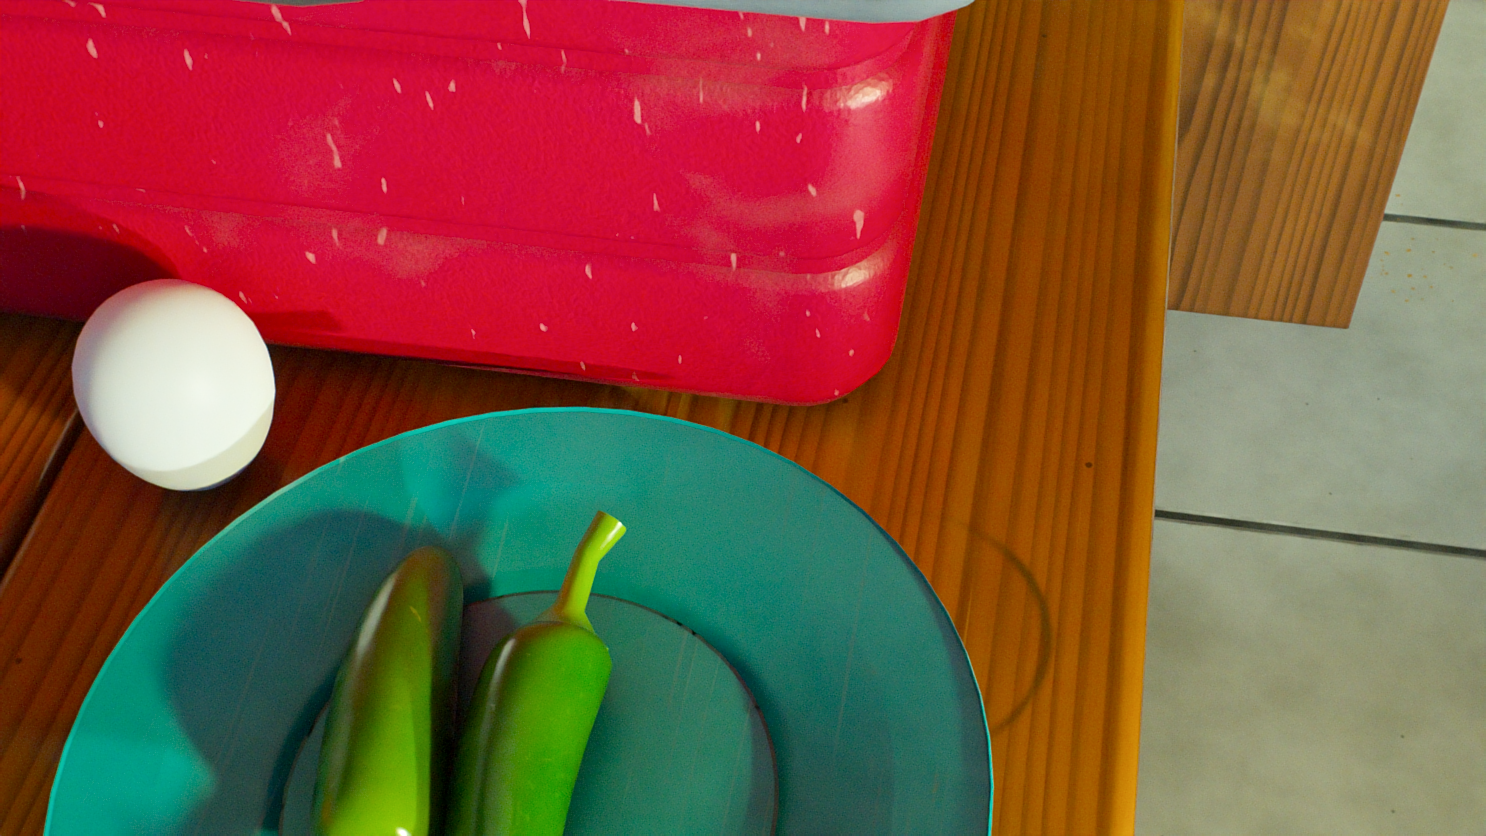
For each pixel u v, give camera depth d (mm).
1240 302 1726
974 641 411
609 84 370
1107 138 515
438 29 366
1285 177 1600
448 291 432
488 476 427
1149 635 1522
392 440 431
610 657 406
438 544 419
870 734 383
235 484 445
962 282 481
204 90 392
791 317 418
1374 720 1465
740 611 407
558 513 423
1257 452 1641
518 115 381
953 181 506
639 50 361
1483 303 1747
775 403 453
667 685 401
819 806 377
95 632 419
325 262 431
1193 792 1429
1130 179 504
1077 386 458
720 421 453
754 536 415
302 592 410
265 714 394
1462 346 1714
